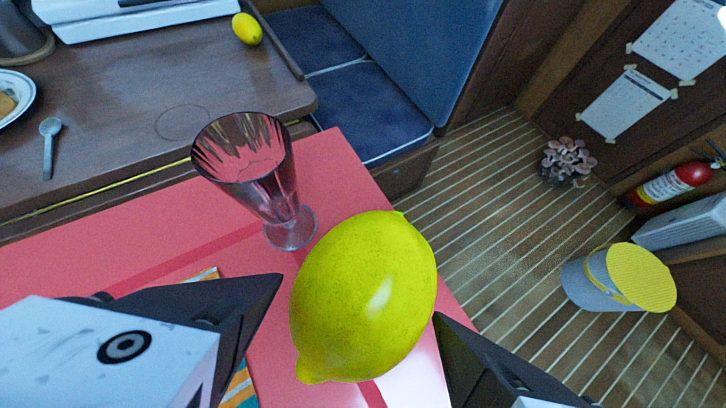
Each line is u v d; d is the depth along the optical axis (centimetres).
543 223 128.3
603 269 94.4
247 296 8.8
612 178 138.1
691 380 100.2
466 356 9.8
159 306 6.7
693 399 97.1
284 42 108.0
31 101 42.3
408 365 28.8
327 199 37.9
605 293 93.3
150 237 32.7
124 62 51.5
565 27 124.2
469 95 125.6
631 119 120.4
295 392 26.7
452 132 152.6
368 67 105.6
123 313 6.0
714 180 106.7
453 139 150.0
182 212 34.8
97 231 32.4
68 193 39.0
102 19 51.7
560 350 100.7
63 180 38.2
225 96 49.8
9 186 37.0
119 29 53.8
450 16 65.0
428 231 119.8
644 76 110.3
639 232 113.4
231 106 48.7
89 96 46.4
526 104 160.7
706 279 95.1
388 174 96.8
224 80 51.9
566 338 103.1
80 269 30.2
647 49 106.0
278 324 29.5
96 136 42.5
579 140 134.6
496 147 150.3
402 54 87.7
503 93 146.7
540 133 160.0
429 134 93.2
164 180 43.3
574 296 108.4
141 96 47.6
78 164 39.7
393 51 91.2
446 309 32.1
